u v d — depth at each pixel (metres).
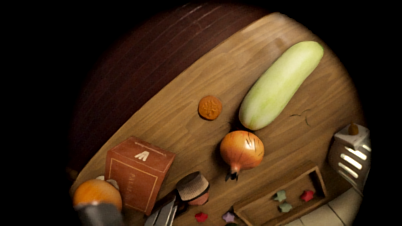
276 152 0.275
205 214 0.344
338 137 0.243
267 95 0.175
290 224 0.366
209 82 0.219
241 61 0.206
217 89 0.224
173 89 0.222
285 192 0.299
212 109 0.230
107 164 0.196
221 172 0.293
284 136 0.260
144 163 0.204
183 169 0.289
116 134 0.253
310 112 0.241
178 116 0.241
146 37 0.831
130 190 0.218
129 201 0.228
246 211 0.337
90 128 1.098
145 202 0.229
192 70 0.210
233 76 0.215
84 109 1.023
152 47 0.864
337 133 0.251
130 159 0.196
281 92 0.172
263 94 0.177
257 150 0.201
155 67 0.923
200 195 0.244
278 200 0.308
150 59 0.898
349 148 0.224
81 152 1.197
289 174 0.292
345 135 0.233
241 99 0.231
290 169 0.293
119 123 1.091
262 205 0.330
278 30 0.184
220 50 0.198
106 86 0.959
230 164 0.220
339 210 0.306
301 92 0.226
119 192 0.202
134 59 0.891
